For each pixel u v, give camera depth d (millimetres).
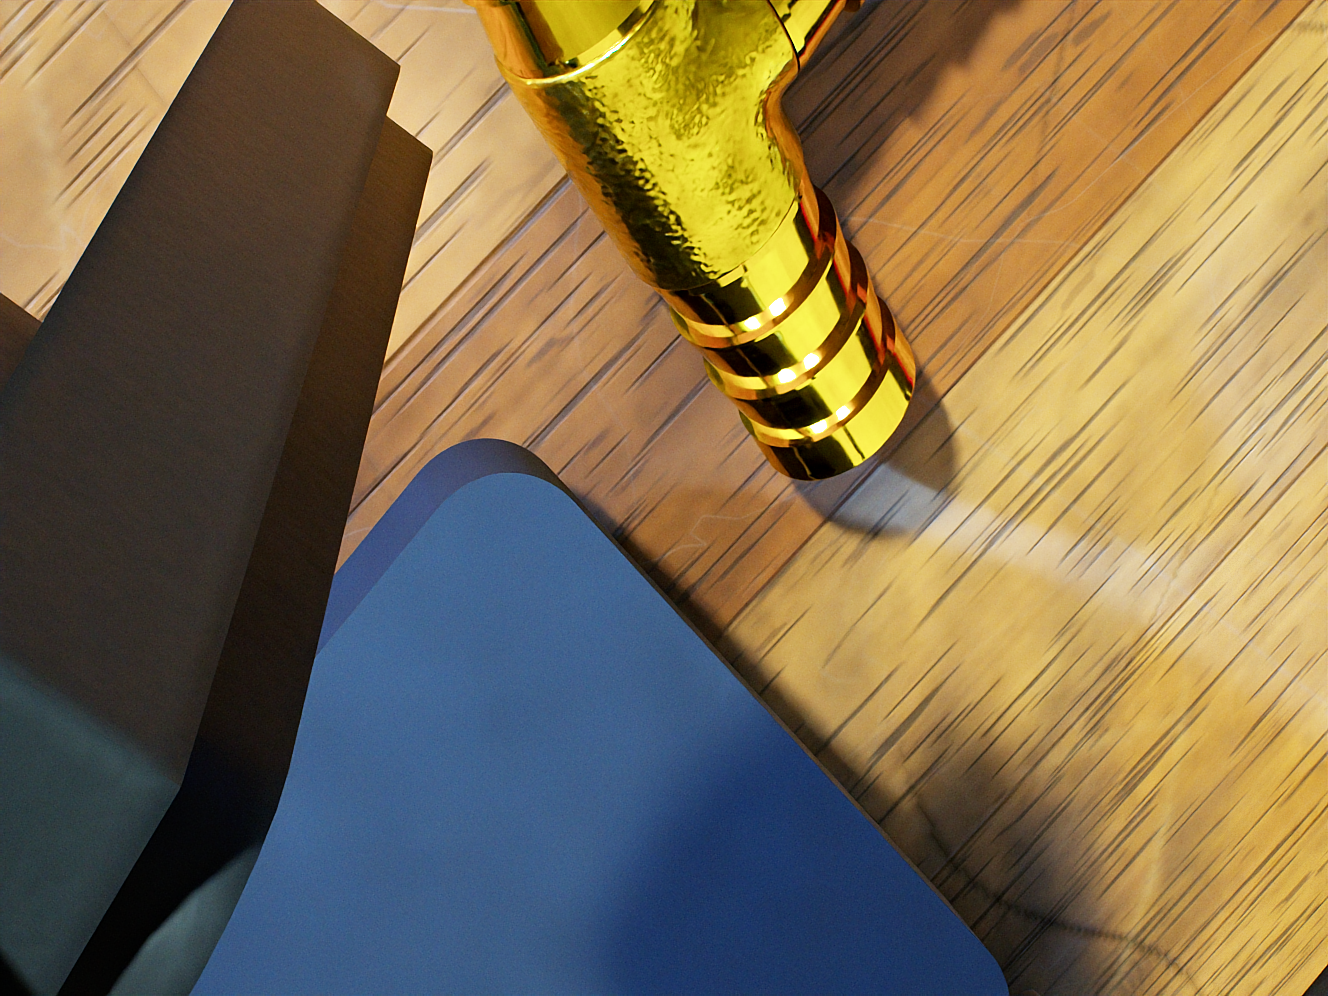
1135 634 231
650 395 188
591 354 183
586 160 161
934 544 211
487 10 155
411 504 168
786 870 174
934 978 179
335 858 166
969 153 194
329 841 165
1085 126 199
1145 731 238
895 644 214
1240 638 239
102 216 158
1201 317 216
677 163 161
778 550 202
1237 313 219
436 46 165
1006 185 198
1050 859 239
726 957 175
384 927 168
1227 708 243
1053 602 222
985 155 195
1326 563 242
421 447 179
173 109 53
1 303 60
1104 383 213
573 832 170
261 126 56
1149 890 250
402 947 168
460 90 168
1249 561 235
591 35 154
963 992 180
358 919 167
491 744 167
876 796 221
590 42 154
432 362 176
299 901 166
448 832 167
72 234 157
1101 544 222
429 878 168
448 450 172
